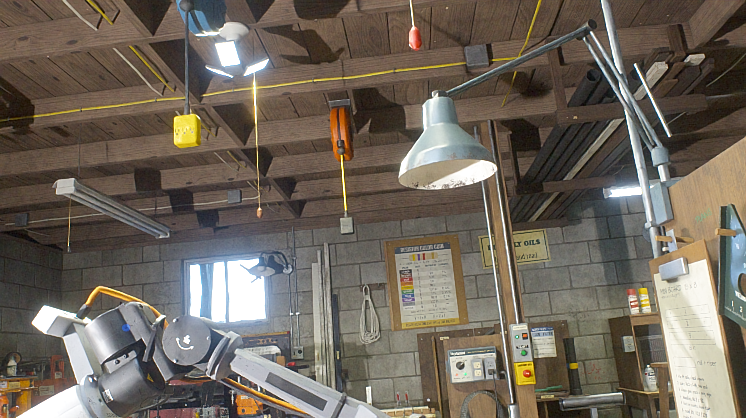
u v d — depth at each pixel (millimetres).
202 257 5502
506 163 4465
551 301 5103
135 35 2195
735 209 807
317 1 2158
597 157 3289
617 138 2996
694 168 4938
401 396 5032
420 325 5145
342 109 2778
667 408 2877
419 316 5164
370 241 5366
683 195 1030
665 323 1066
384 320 5192
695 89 3212
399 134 3777
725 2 2344
